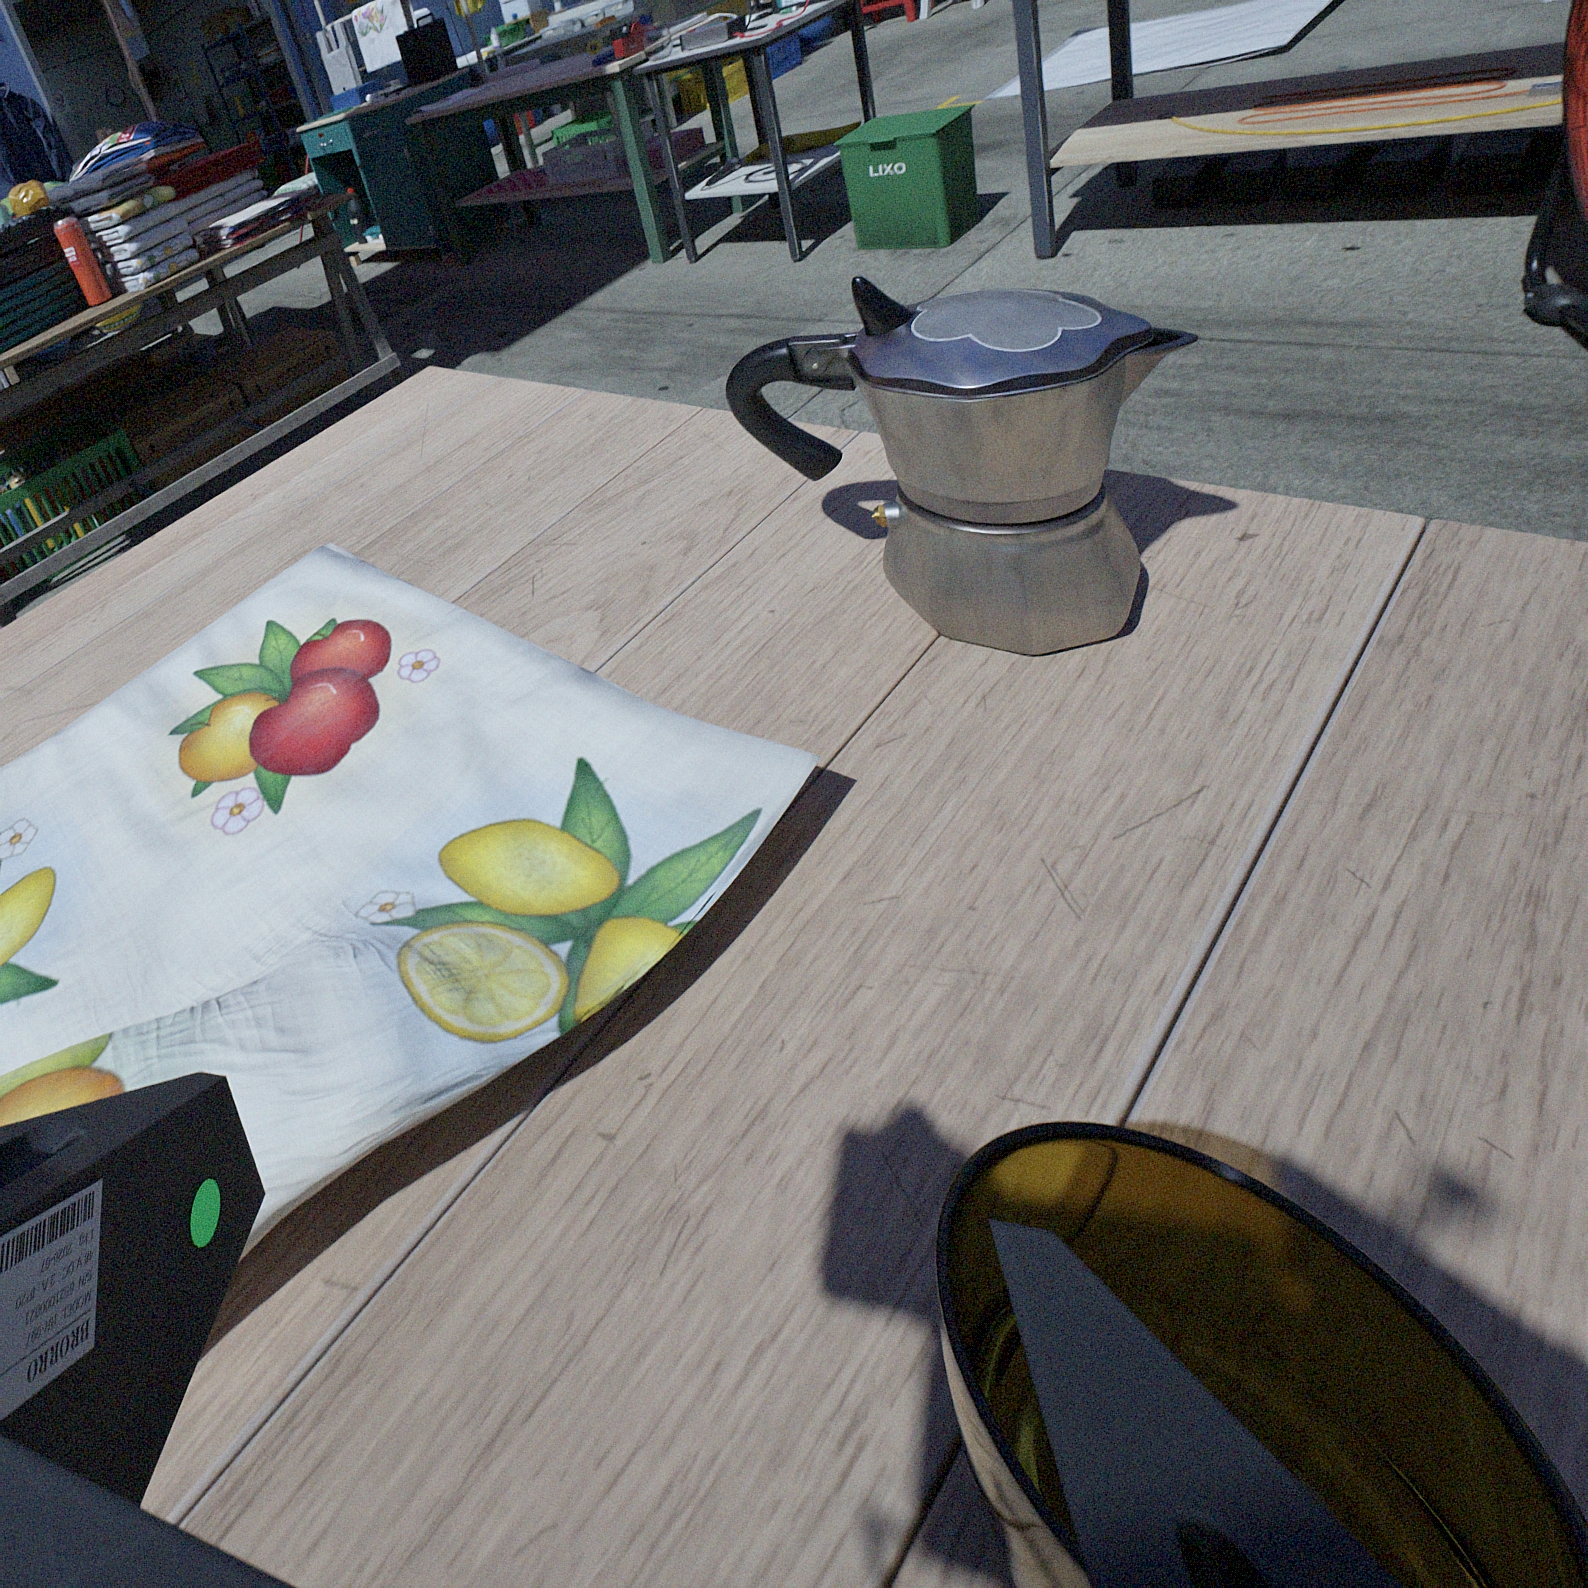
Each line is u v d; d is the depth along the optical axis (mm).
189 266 2411
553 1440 221
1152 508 421
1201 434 1444
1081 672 357
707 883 306
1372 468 1264
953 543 373
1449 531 356
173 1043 286
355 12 4673
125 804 483
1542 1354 183
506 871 358
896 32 5454
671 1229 249
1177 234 2046
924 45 4834
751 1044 282
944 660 386
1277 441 1373
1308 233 1859
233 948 374
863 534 476
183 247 2394
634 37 2917
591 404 733
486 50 7080
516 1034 274
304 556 674
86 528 2611
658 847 333
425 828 395
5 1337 73
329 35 4901
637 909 311
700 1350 226
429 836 390
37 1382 74
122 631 671
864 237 2590
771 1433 210
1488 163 1739
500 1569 206
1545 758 276
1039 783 324
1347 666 323
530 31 7791
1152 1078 242
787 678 407
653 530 546
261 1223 252
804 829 340
